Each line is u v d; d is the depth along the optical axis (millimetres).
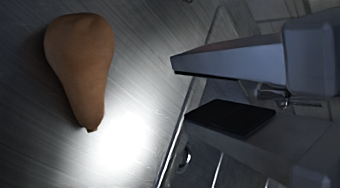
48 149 245
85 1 273
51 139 248
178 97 405
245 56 69
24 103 225
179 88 407
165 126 383
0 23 203
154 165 366
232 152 89
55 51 204
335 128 73
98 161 293
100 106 253
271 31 666
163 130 380
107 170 303
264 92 633
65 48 201
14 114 218
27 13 223
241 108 102
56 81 251
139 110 342
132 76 332
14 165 217
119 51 314
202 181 783
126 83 324
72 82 223
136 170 340
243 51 69
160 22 370
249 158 82
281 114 93
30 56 229
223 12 507
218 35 494
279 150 73
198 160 762
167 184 386
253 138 83
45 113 243
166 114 384
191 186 739
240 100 631
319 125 79
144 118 350
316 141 70
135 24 333
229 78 80
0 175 205
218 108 107
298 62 51
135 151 338
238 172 816
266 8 602
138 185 343
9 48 212
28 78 228
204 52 83
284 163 69
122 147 321
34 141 233
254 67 67
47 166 244
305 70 51
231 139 87
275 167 73
